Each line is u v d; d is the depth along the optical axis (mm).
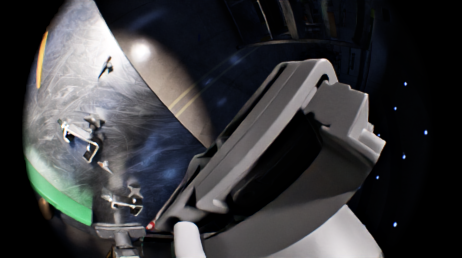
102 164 152
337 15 3704
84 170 115
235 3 827
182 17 741
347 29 3970
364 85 5917
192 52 961
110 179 172
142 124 220
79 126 105
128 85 175
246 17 1065
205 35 978
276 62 2116
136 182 228
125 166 203
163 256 610
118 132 181
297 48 2954
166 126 265
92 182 131
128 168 209
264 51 1736
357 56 4895
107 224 143
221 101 1404
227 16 1046
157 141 257
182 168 330
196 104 1178
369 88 5568
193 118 1199
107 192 163
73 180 83
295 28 707
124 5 328
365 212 3561
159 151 266
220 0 886
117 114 172
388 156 3416
